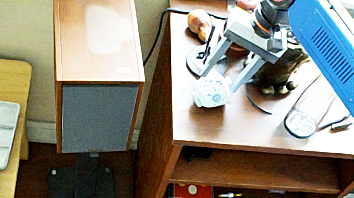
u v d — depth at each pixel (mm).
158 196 1419
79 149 1349
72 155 2035
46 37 1557
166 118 1337
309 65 1366
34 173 1961
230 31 1059
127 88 1157
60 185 1937
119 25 1219
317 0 925
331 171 1483
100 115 1231
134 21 1236
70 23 1189
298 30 962
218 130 1193
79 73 1124
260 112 1248
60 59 1131
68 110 1192
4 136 1455
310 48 945
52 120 1933
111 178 2000
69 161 2020
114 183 2016
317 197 1598
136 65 1171
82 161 1596
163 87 1434
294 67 1176
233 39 1072
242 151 1448
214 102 1176
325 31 916
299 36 961
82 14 1210
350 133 1280
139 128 2007
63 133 1271
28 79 1572
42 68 1678
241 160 1432
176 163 1380
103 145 1352
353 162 1402
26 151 1926
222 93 1163
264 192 1680
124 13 1242
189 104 1212
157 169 1426
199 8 1379
